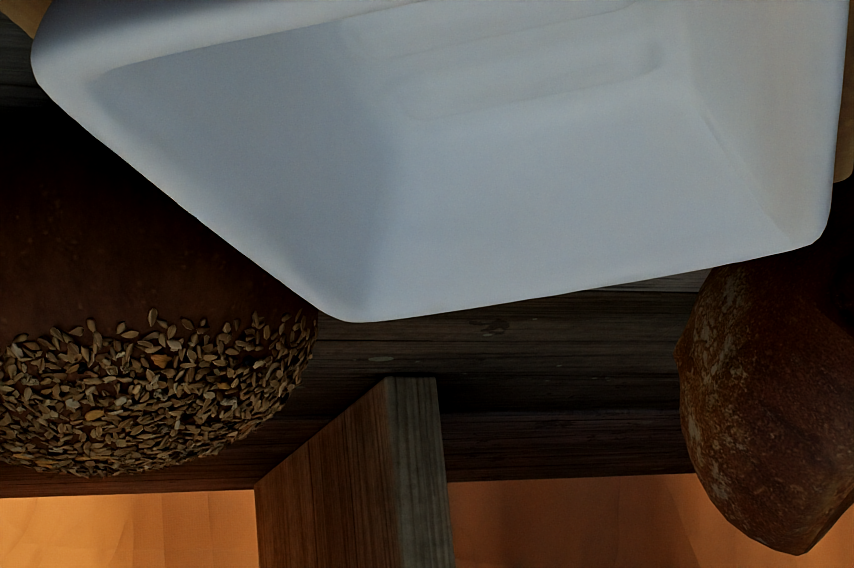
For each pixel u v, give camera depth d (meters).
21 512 0.709
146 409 0.251
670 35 0.203
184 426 0.260
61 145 0.246
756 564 0.853
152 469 0.292
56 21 0.140
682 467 0.735
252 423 0.274
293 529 0.581
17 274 0.235
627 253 0.228
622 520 0.829
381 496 0.474
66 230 0.236
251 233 0.190
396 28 0.188
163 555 0.729
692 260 0.227
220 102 0.170
